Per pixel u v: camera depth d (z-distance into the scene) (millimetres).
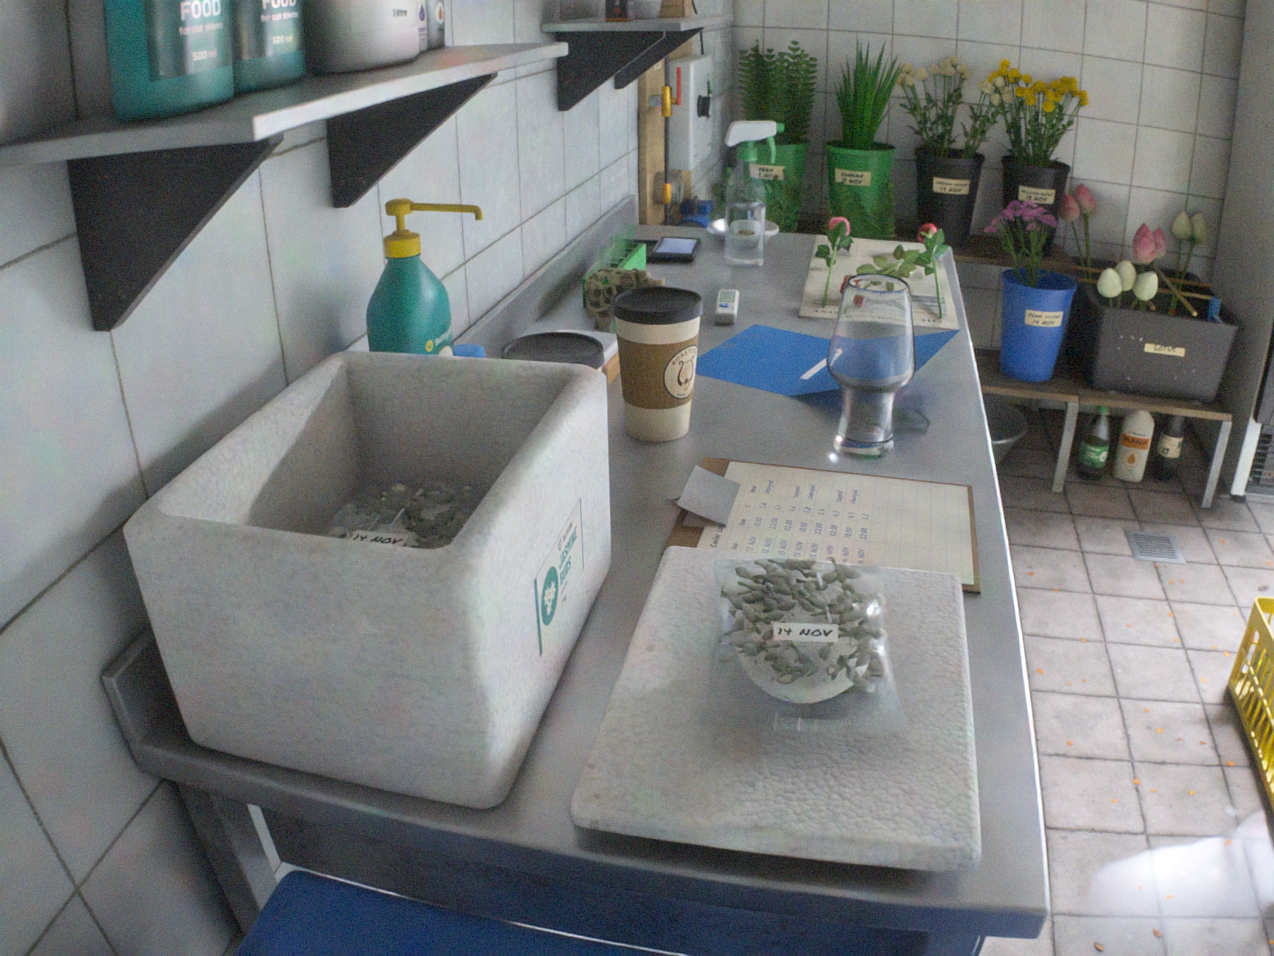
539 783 613
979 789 600
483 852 580
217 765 613
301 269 815
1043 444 3018
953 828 532
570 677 708
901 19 2795
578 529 711
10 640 514
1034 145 2637
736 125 1528
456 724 555
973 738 603
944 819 539
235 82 522
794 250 1741
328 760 597
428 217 1050
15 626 518
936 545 855
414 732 566
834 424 1088
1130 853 1558
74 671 575
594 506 754
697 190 2603
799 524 889
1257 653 1840
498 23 1157
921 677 655
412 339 844
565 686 699
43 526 541
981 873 538
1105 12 2627
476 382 762
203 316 688
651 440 1047
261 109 435
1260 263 2461
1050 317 2569
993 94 2564
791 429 1076
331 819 602
